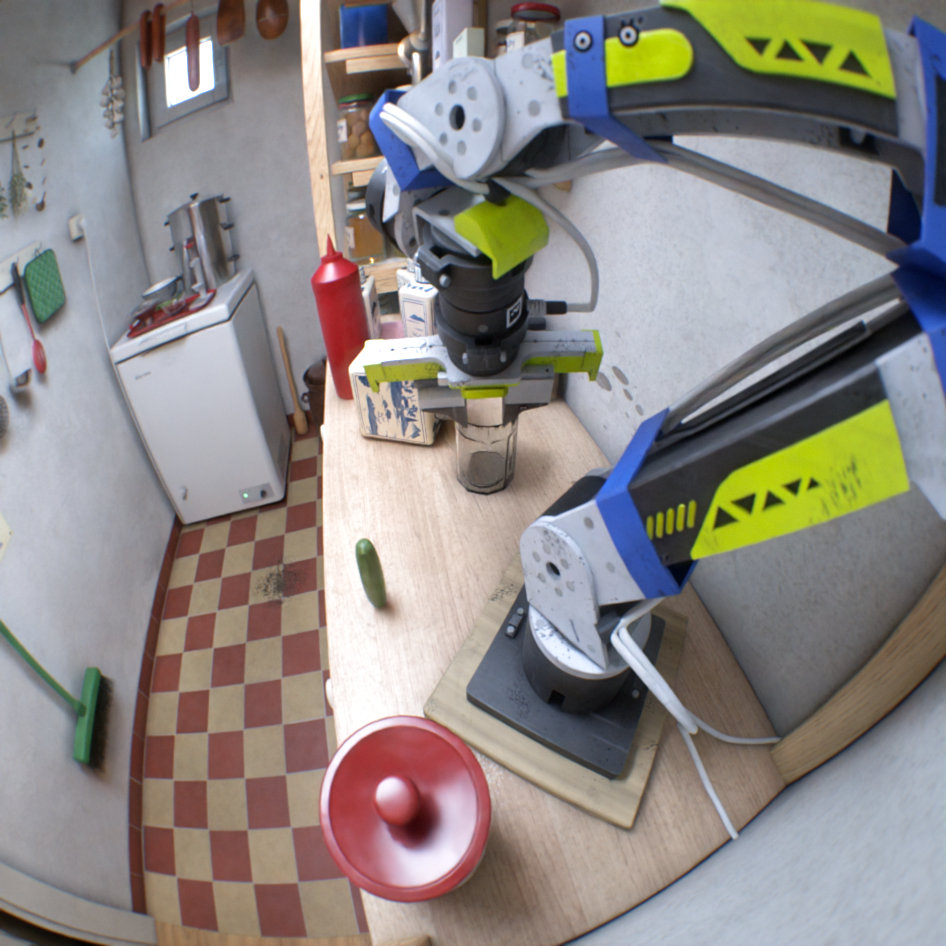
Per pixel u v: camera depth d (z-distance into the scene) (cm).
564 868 22.9
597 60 9.4
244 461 152.9
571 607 24.1
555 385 63.3
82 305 87.6
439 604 39.8
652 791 26.3
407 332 69.7
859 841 6.4
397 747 18.8
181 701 105.4
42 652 55.8
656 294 38.4
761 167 21.0
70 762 52.7
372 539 45.5
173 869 65.6
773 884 9.5
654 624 34.2
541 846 24.3
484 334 24.7
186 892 62.0
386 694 33.2
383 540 45.4
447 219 20.0
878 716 15.3
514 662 32.4
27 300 56.6
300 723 107.4
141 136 99.9
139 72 81.3
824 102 5.2
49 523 69.3
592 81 10.0
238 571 146.0
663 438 21.5
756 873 12.1
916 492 14.3
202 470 147.5
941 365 5.5
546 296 64.3
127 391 115.9
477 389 28.9
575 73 10.2
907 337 7.2
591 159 16.1
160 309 122.2
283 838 82.1
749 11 5.1
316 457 195.1
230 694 110.7
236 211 141.7
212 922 58.3
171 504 154.0
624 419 49.5
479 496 50.2
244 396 137.9
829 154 14.7
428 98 15.3
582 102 10.8
